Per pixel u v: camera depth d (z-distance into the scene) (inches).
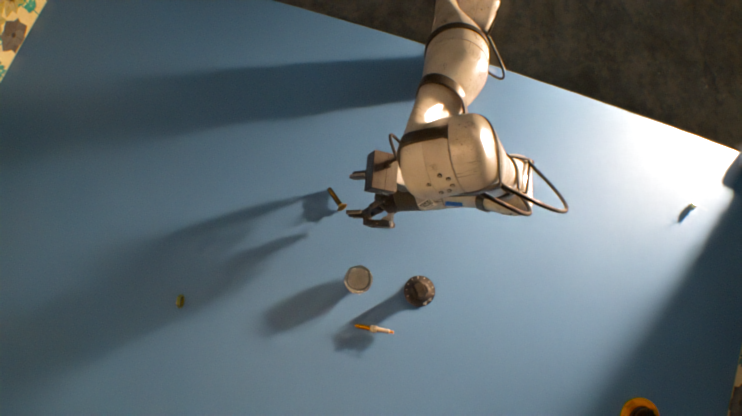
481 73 28.95
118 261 43.22
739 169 44.79
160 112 46.37
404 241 43.47
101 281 42.83
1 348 41.51
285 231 43.73
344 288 42.60
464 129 23.34
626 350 41.23
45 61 47.83
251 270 42.99
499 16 82.33
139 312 42.22
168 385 40.86
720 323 41.62
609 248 43.20
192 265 43.11
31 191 44.75
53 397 40.60
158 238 43.67
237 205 44.29
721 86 79.44
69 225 43.98
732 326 41.55
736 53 80.90
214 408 40.44
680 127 77.76
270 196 44.45
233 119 46.13
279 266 43.05
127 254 43.36
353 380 40.91
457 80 28.03
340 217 43.98
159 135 45.85
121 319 42.09
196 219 44.03
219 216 44.07
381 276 42.81
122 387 40.81
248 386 40.84
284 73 47.15
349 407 40.43
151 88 46.95
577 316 41.92
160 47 47.95
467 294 42.42
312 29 48.20
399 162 25.44
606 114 46.05
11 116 46.51
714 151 45.20
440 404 40.43
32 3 47.75
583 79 79.66
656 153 45.16
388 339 41.63
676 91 79.20
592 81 79.58
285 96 46.61
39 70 47.61
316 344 41.58
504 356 41.24
